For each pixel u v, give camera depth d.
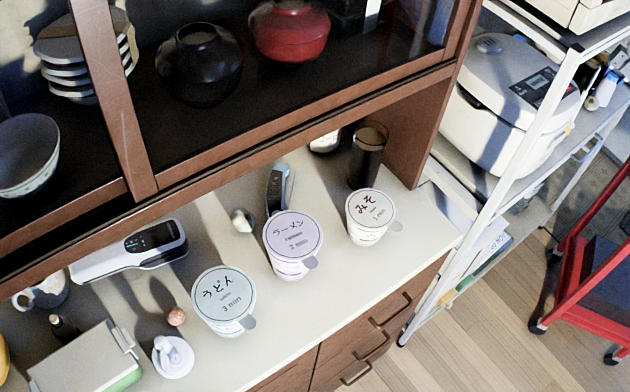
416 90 0.695
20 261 0.440
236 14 0.743
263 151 0.565
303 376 0.957
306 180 0.981
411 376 1.570
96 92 0.367
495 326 1.707
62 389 0.611
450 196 1.042
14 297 0.680
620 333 1.471
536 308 1.763
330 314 0.804
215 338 0.759
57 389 0.609
